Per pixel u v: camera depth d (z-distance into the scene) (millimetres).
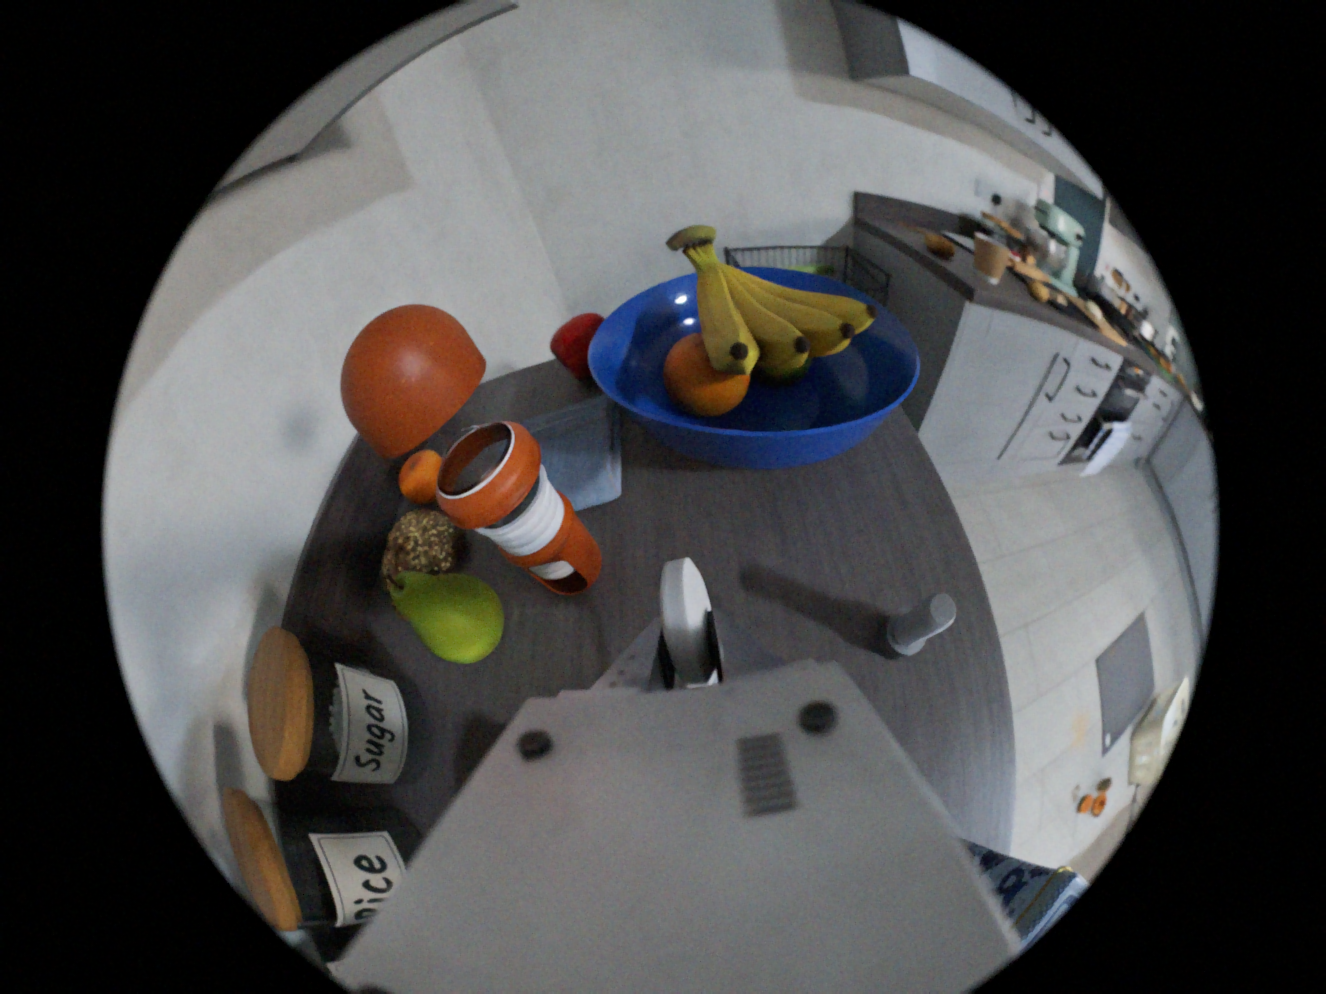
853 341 279
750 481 273
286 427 201
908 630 157
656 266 961
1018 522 983
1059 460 851
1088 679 535
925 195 562
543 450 327
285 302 160
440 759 200
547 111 441
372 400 83
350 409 84
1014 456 872
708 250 243
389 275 314
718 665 116
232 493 138
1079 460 821
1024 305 379
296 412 212
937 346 621
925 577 203
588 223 808
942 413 751
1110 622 569
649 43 250
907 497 236
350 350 78
